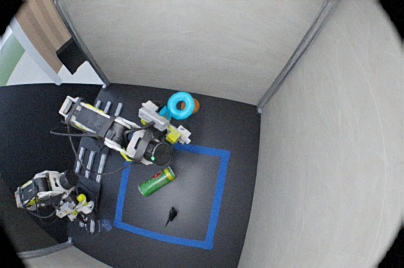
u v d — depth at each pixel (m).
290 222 0.380
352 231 0.149
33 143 1.452
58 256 0.363
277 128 0.643
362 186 0.168
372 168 0.153
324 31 0.307
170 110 0.548
